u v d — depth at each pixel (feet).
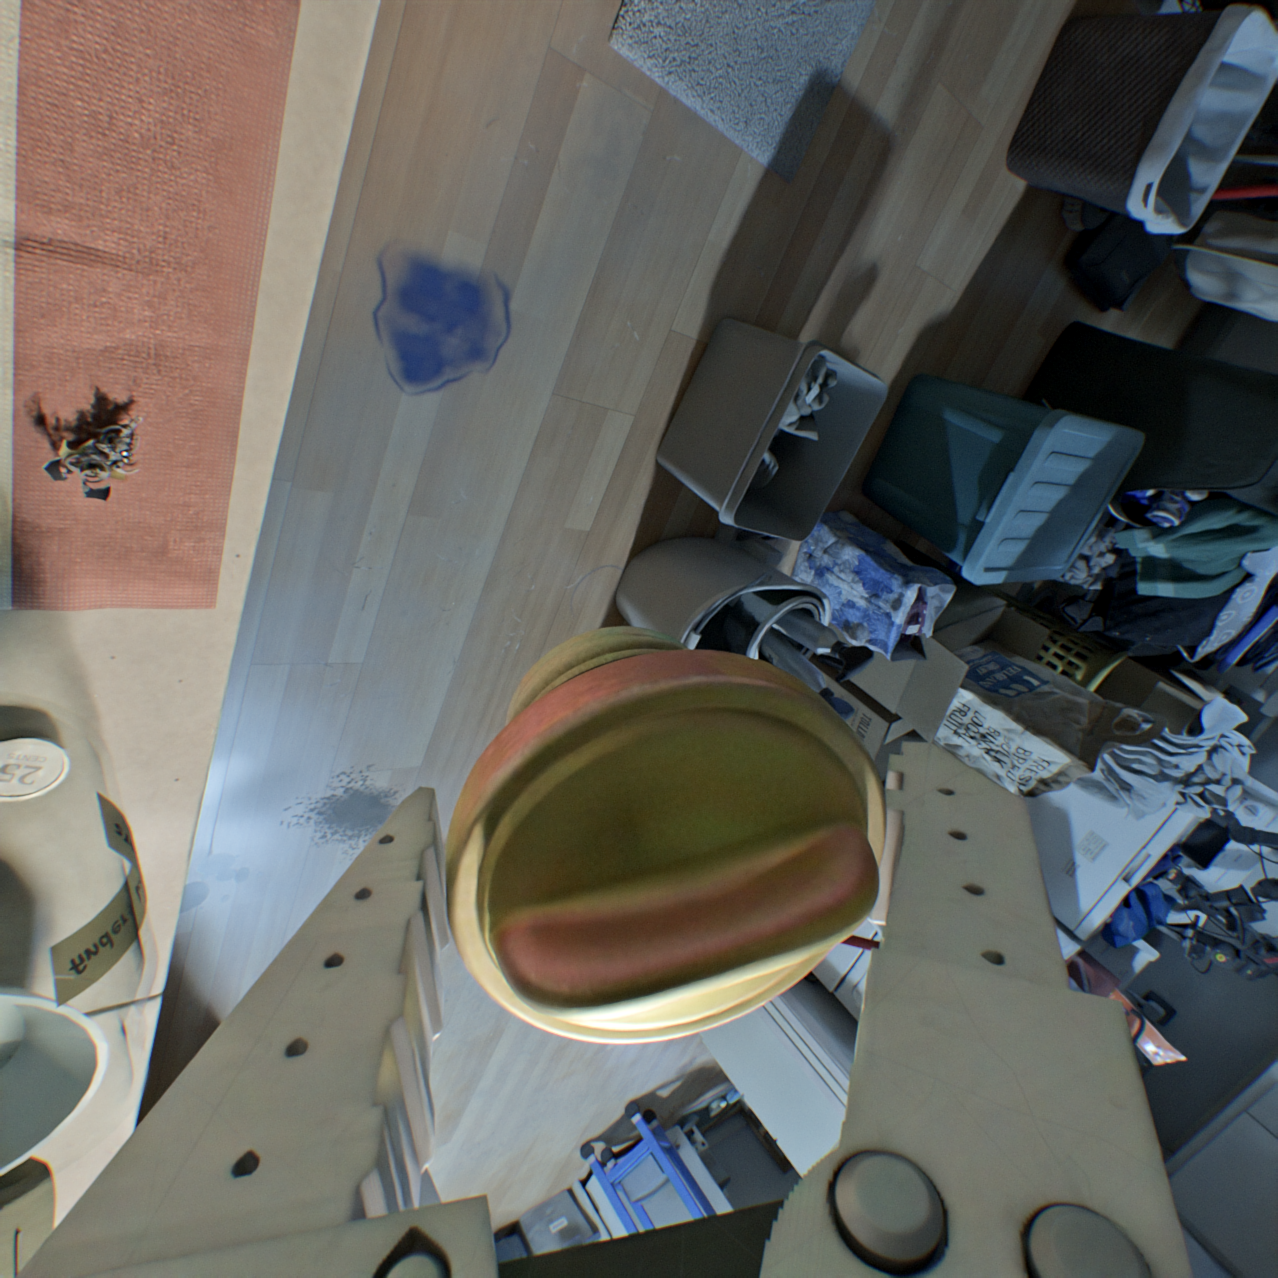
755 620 5.506
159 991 1.067
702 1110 15.190
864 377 4.885
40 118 0.541
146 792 0.887
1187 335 8.863
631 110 3.842
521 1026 8.648
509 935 0.271
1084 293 7.127
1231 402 6.265
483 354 4.100
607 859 0.272
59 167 0.560
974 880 0.268
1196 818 8.822
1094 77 5.020
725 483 4.684
